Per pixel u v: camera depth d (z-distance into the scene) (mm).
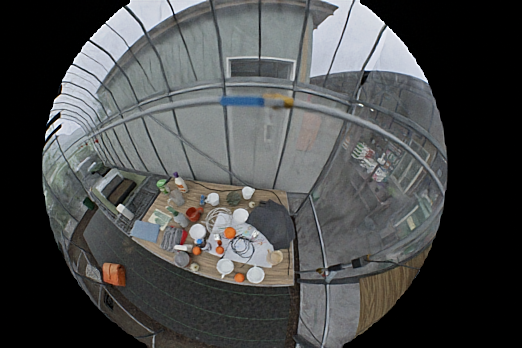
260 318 476
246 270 460
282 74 1551
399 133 1553
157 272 742
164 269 800
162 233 580
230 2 395
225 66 1196
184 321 351
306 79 1154
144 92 1423
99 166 1119
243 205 812
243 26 754
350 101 463
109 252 632
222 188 942
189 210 692
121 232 977
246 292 727
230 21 697
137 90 1371
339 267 308
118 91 1288
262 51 998
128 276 531
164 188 804
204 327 345
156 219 650
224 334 302
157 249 484
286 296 654
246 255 529
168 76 1270
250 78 532
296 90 500
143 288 506
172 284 683
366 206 1259
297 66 411
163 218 669
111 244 747
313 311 431
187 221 654
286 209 746
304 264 921
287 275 421
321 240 691
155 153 1000
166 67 1150
